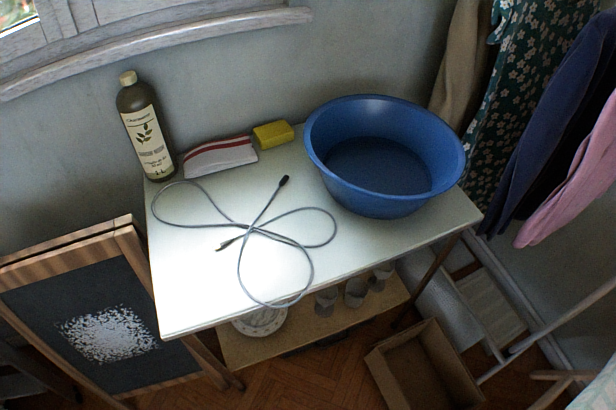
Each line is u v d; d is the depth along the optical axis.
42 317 0.571
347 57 0.760
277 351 0.901
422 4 0.710
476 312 1.242
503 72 0.650
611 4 0.548
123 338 0.708
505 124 0.789
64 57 0.483
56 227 0.749
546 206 0.547
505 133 0.819
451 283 1.294
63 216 0.737
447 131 0.661
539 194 0.751
